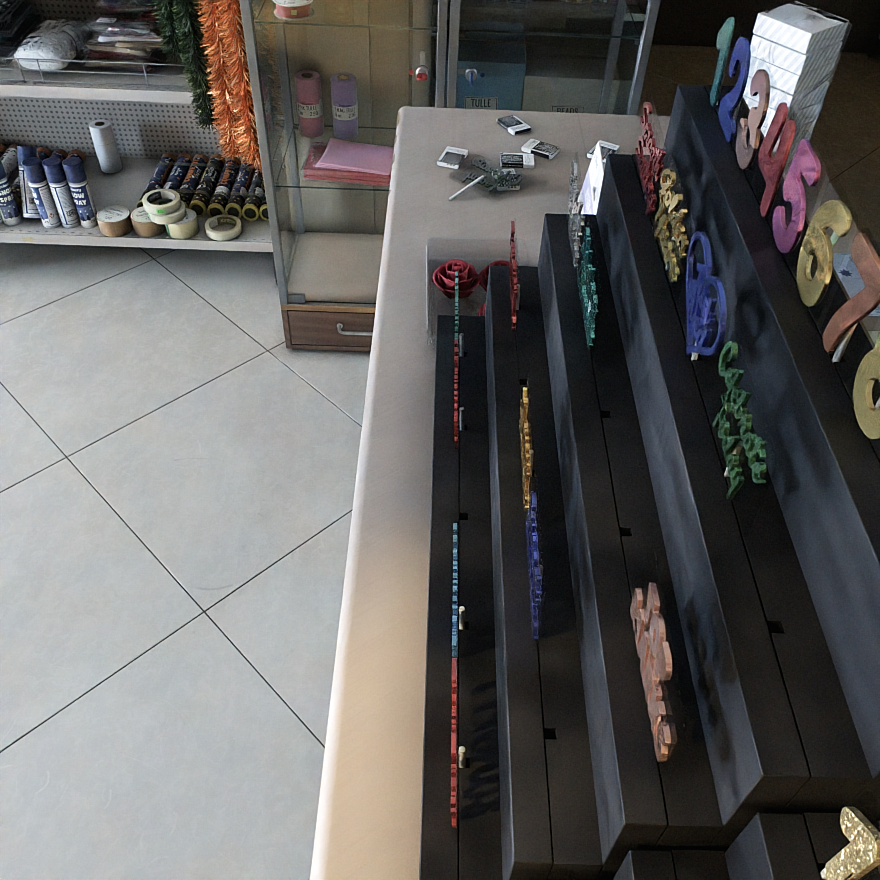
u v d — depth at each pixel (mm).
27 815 1470
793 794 390
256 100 1832
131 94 2222
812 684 407
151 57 2359
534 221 1193
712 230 621
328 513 1958
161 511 1945
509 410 715
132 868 1416
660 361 571
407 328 1016
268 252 2683
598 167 913
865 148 3321
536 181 1271
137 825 1464
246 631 1736
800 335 489
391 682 694
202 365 2299
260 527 1923
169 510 1948
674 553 520
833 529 420
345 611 743
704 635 459
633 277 653
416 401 928
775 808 403
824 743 387
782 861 382
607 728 465
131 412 2165
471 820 544
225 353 2337
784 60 1115
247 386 2247
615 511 561
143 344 2352
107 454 2061
